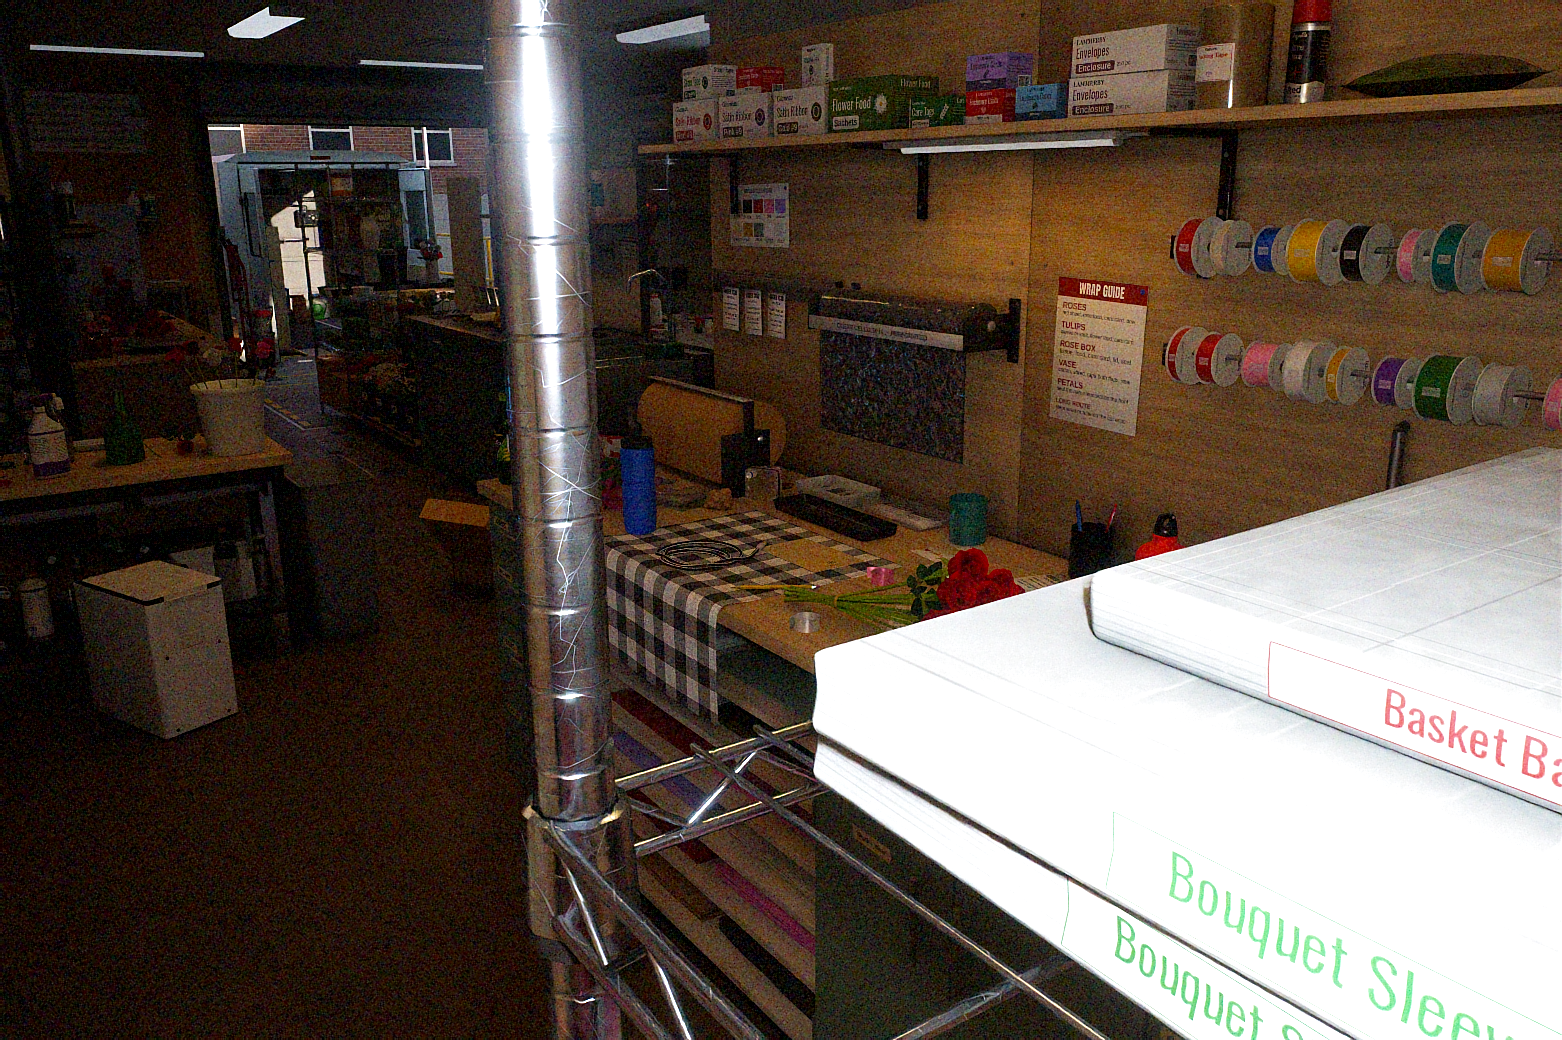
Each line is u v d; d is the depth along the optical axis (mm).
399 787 3478
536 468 331
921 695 317
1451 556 355
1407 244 1693
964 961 1791
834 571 2392
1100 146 2233
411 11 7436
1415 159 1768
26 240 6682
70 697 4118
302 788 3478
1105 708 308
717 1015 277
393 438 8309
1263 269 1897
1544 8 1600
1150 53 1889
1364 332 1872
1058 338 2389
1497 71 1517
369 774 3557
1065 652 345
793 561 2452
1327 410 1943
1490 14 1655
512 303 320
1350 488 1931
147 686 3761
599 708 354
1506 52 1646
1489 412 1631
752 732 2353
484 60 310
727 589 2289
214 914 2878
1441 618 306
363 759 3650
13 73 7386
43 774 3577
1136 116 1872
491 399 6263
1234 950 244
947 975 1831
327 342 9037
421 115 11385
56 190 5600
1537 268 1590
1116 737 292
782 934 2361
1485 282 1617
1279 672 300
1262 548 365
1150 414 2234
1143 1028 1506
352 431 8561
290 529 4357
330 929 2815
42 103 9948
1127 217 2208
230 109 10467
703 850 2624
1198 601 321
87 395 5488
